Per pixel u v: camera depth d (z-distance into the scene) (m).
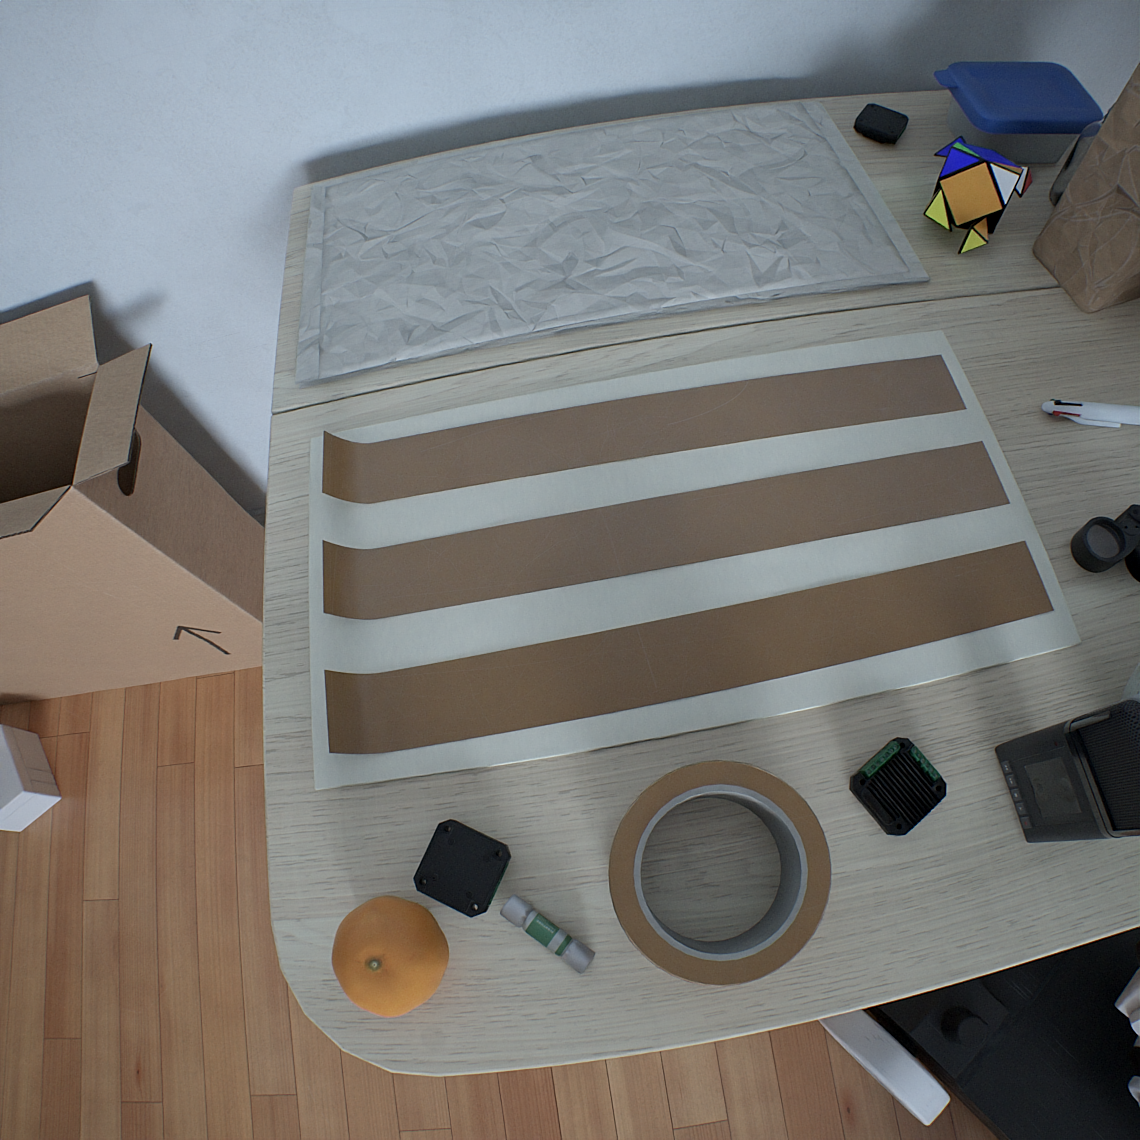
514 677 0.397
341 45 0.548
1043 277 0.479
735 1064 0.884
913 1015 0.719
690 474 0.438
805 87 0.643
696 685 0.384
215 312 0.810
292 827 0.379
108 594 0.867
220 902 1.051
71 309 0.701
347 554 0.430
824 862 0.301
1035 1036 0.712
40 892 1.079
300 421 0.492
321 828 0.377
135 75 0.529
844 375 0.455
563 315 0.496
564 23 0.562
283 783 0.390
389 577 0.431
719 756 0.371
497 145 0.593
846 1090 0.848
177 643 1.057
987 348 0.457
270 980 0.994
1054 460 0.417
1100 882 0.316
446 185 0.575
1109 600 0.376
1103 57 0.615
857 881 0.336
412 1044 0.326
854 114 0.579
